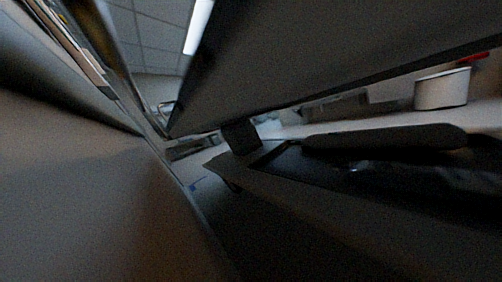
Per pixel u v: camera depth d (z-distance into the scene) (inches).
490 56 42.51
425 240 5.03
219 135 134.56
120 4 46.61
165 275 4.12
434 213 5.88
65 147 4.08
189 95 8.15
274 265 12.88
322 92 21.57
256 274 12.55
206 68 4.98
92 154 5.25
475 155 10.01
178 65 94.96
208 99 4.24
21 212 2.07
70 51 19.12
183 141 98.61
